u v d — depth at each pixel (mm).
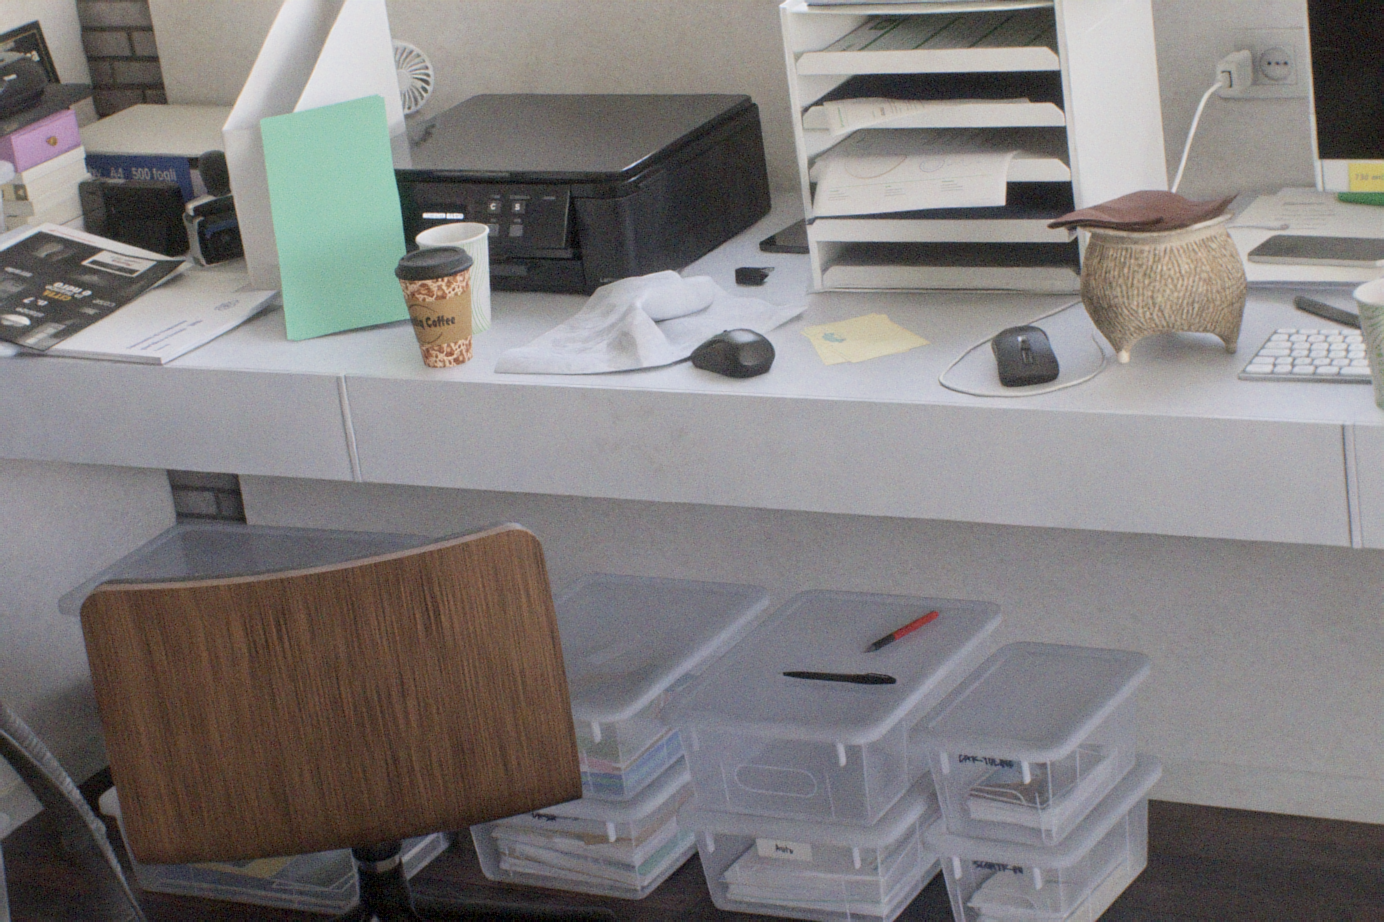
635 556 4703
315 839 3566
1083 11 3787
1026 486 3565
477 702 3512
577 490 3836
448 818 3571
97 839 3068
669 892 4375
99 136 4674
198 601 3428
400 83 4467
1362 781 4287
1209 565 4294
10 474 4788
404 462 3937
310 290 4103
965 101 3855
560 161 4088
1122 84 3895
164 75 4802
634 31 4422
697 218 4155
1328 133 3821
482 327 4015
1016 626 4456
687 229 4137
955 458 3593
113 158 4589
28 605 4833
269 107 4320
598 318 3991
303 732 3500
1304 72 4008
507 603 3473
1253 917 4119
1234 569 4280
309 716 3492
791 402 3664
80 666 4931
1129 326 3572
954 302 3885
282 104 4342
